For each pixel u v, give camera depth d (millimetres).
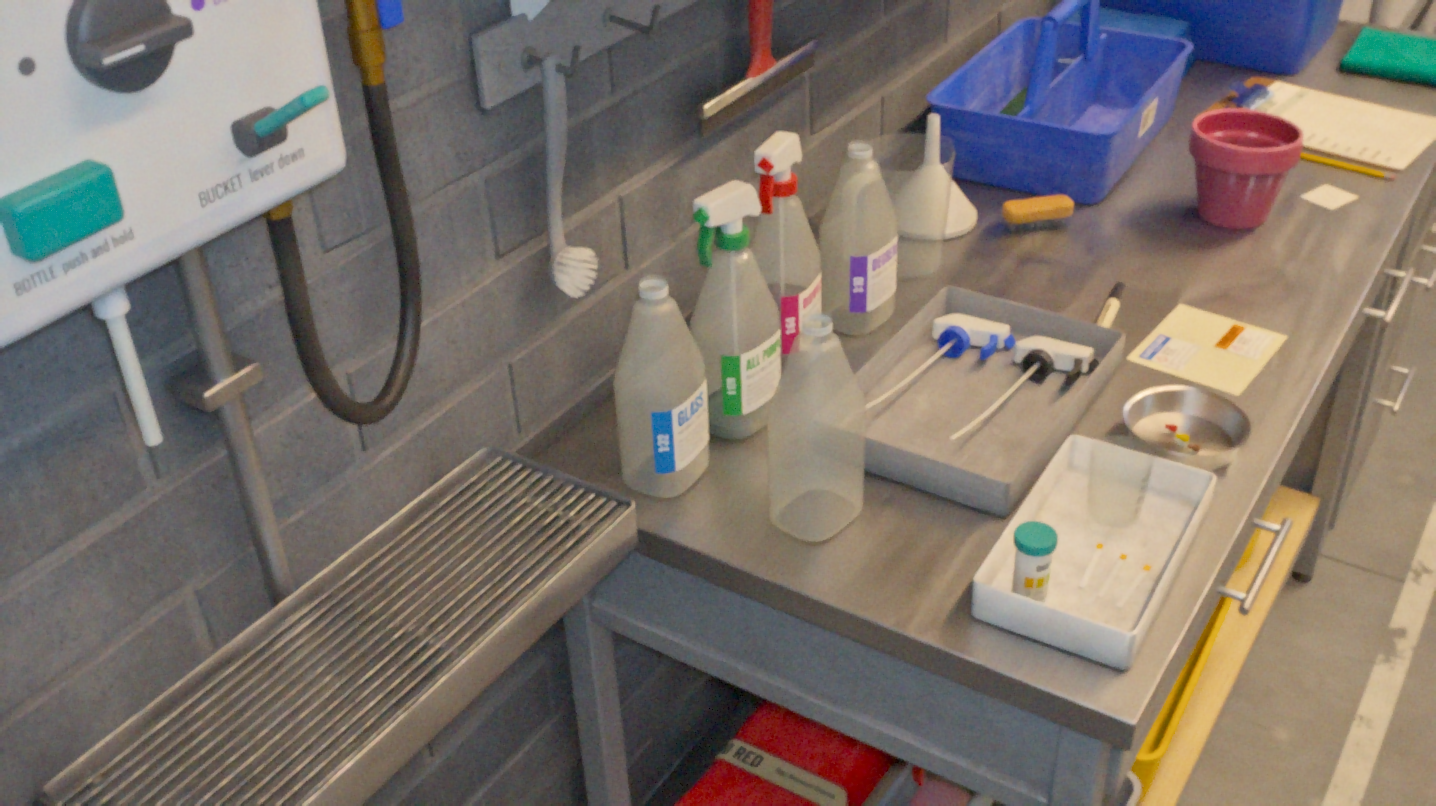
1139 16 2371
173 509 1120
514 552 1236
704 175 1652
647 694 1906
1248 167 1811
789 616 1406
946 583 1325
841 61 1859
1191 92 2290
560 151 1344
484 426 1434
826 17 1792
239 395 1092
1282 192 1977
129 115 843
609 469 1495
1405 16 2879
